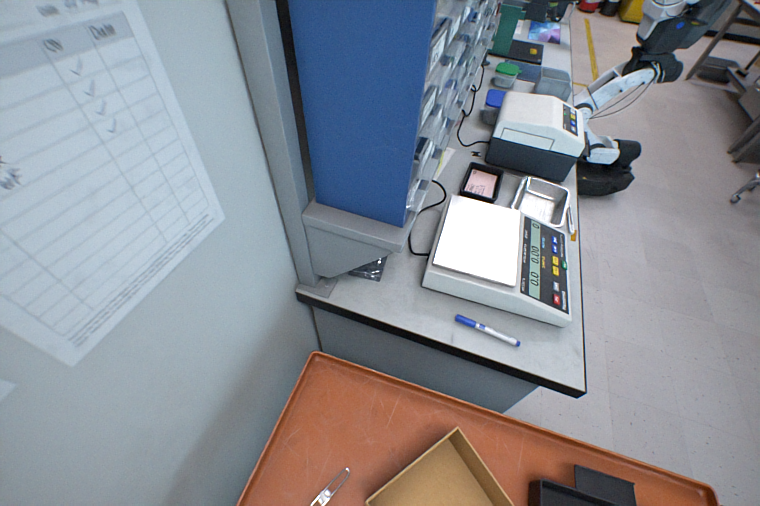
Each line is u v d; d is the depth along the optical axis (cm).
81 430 32.6
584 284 190.5
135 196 30.5
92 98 24.9
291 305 73.6
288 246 63.6
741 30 498.9
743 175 275.0
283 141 43.2
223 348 52.5
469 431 58.1
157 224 33.7
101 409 34.1
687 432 143.1
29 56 20.9
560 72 137.6
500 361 63.5
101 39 24.3
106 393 34.1
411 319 67.9
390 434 56.9
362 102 39.2
